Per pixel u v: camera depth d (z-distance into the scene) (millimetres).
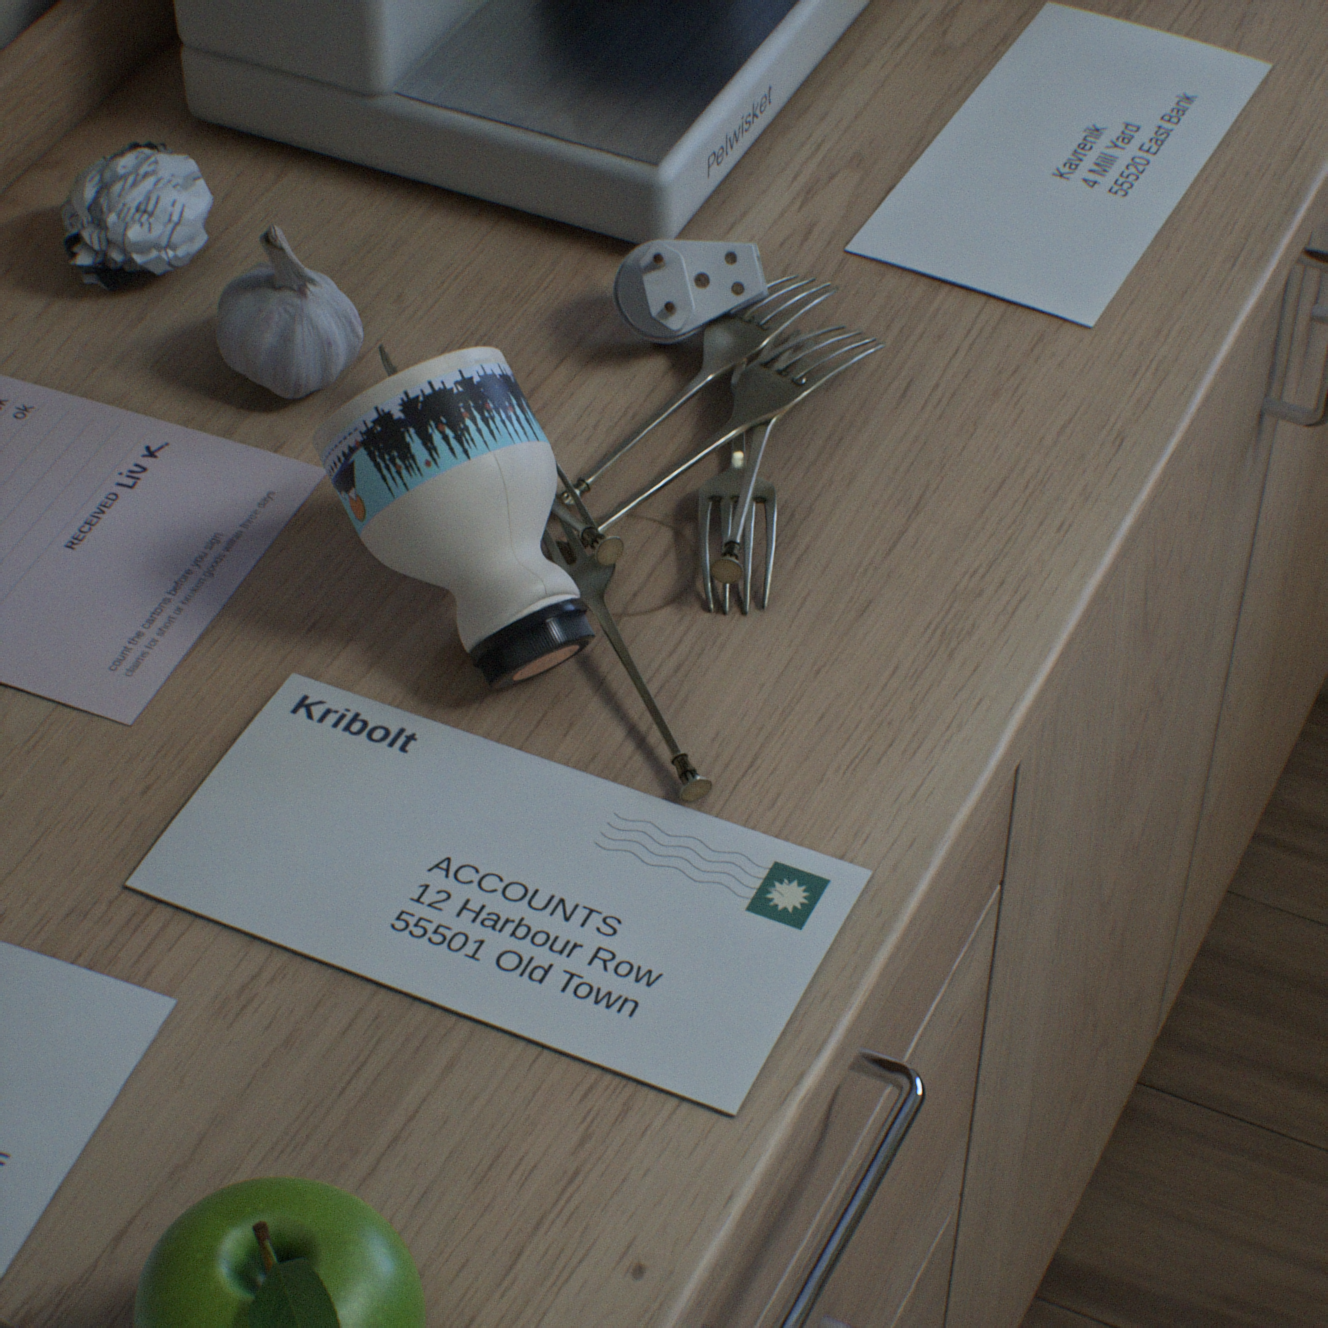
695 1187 869
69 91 1252
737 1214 864
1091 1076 1637
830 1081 916
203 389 1137
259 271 1119
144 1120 887
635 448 1110
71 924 943
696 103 1195
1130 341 1156
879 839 968
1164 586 1325
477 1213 862
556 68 1214
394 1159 876
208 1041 909
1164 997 1830
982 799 990
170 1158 877
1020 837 1198
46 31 1232
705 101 1196
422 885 950
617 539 1015
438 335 1160
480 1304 840
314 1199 786
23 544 1070
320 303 1110
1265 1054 1991
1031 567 1062
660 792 984
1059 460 1105
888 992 952
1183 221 1214
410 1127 885
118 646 1033
